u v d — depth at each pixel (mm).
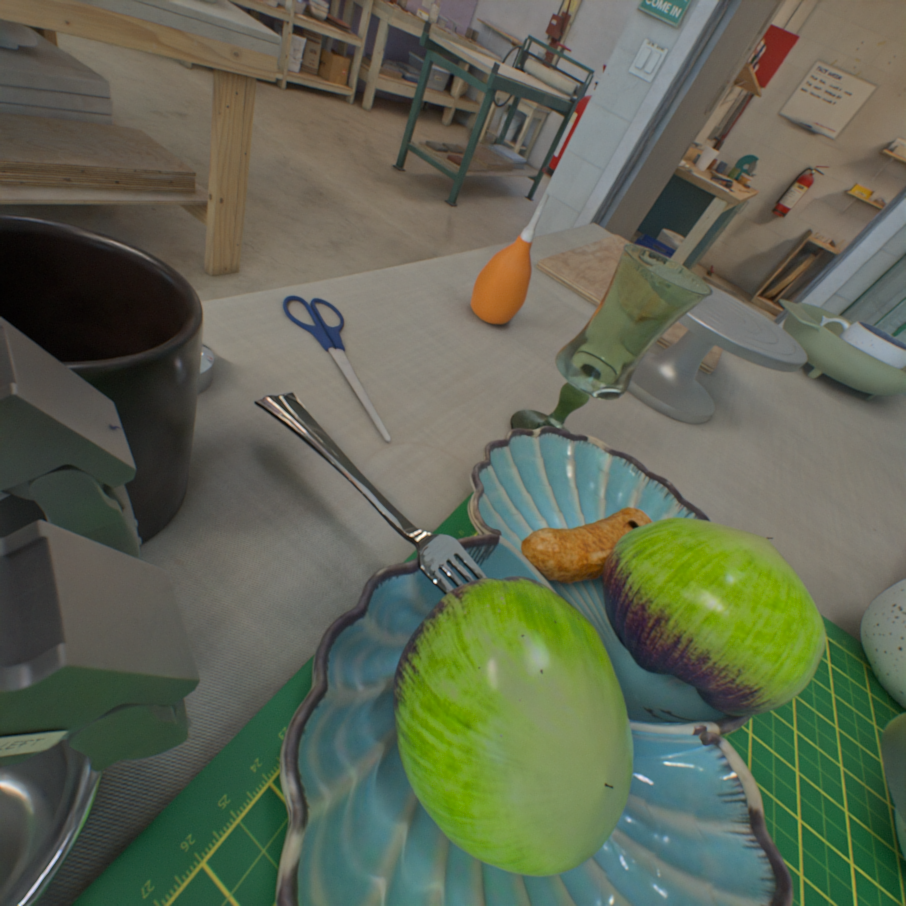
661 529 234
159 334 216
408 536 223
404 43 5724
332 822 159
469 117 6755
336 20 4680
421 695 156
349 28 4650
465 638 156
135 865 156
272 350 362
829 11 4834
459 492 328
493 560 254
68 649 72
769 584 201
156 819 164
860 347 839
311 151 3511
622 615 223
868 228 2085
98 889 150
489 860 147
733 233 5796
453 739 146
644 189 2828
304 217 2680
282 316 398
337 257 2494
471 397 420
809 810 258
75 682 74
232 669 204
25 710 73
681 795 210
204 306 369
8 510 176
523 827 139
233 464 275
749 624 196
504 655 149
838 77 4950
